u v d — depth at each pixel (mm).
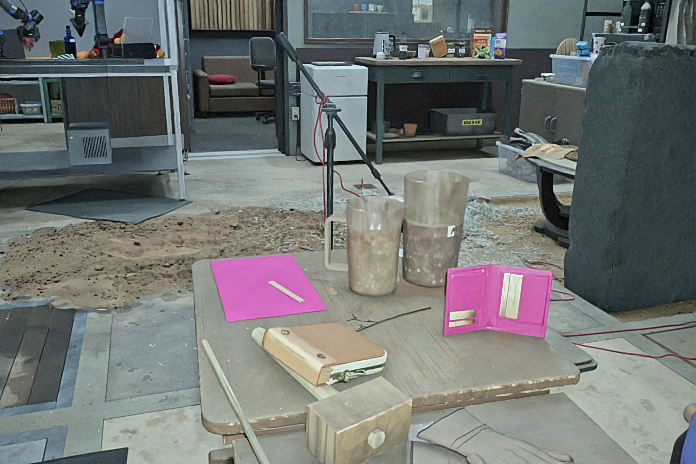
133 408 2003
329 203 2279
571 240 2924
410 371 1033
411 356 1080
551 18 6298
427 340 1136
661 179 2658
